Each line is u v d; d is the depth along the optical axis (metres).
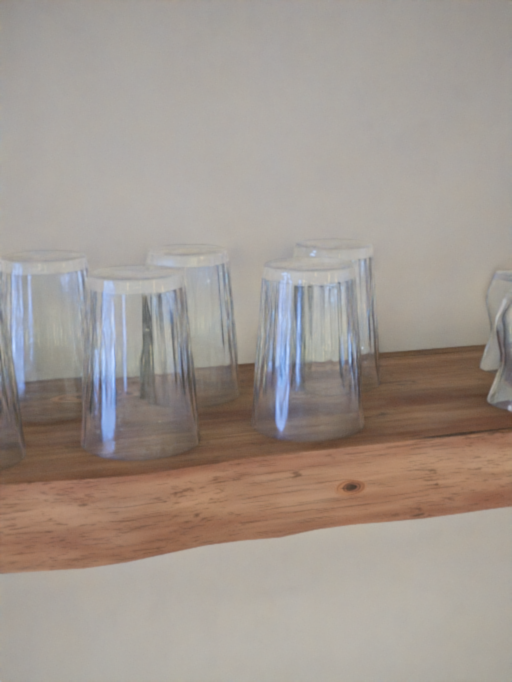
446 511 0.628
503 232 0.857
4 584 0.789
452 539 0.912
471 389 0.725
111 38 0.721
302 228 0.800
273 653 0.881
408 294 0.842
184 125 0.752
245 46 0.753
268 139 0.774
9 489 0.538
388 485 0.611
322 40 0.770
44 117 0.719
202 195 0.768
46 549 0.550
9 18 0.697
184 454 0.584
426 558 0.908
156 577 0.829
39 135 0.721
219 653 0.864
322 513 0.602
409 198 0.823
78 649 0.821
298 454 0.589
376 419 0.652
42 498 0.543
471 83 0.817
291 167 0.785
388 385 0.738
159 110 0.744
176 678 0.856
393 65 0.792
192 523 0.571
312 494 0.596
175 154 0.755
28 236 0.735
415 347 0.856
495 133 0.834
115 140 0.739
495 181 0.844
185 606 0.843
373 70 0.788
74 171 0.734
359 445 0.602
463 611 0.935
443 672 0.944
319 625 0.889
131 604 0.827
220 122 0.760
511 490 0.634
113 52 0.724
